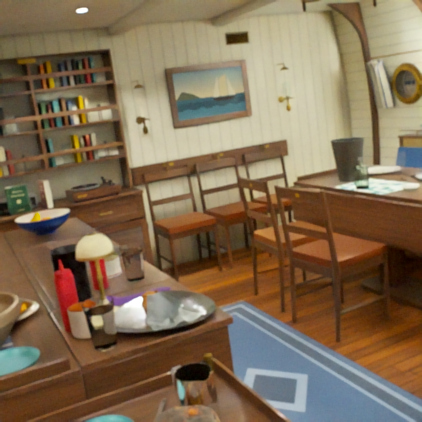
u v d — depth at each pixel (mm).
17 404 1264
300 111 5435
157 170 4850
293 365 2955
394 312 3439
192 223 4536
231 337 3402
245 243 5286
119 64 4607
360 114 5558
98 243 1539
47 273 2156
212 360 1322
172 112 4837
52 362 1284
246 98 5131
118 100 4420
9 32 4094
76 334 1472
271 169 5378
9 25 3804
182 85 4851
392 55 4954
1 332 1391
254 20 5090
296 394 2672
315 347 3120
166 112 4841
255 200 5147
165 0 3381
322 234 3077
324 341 3190
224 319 1484
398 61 4915
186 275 4743
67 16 3792
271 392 2722
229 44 5001
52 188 4492
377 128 5349
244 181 3784
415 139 4627
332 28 5472
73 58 4427
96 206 4213
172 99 4821
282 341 3252
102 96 4568
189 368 1160
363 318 3418
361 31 5122
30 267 2281
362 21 5107
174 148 4917
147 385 1262
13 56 4244
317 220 4015
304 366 2927
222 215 4687
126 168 4561
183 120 4892
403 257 3755
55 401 1302
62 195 4534
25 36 4262
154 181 4851
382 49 5036
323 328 3359
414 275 4006
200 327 1455
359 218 3581
